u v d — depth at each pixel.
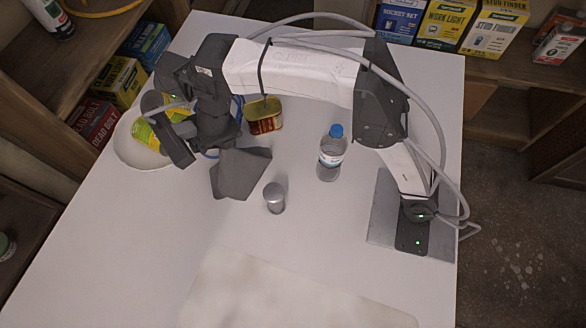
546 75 1.302
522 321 1.329
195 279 0.683
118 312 0.658
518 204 1.566
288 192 0.775
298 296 0.663
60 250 0.721
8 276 0.978
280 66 0.398
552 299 1.365
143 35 1.119
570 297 1.367
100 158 0.831
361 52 0.387
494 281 1.404
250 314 0.649
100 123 0.961
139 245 0.722
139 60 1.129
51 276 0.695
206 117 0.531
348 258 0.699
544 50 1.280
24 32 0.875
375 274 0.682
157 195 0.779
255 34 0.515
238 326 0.639
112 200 0.775
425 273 0.681
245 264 0.695
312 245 0.714
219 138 0.571
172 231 0.736
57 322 0.652
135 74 1.072
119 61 1.063
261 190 0.779
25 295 0.678
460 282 1.405
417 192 0.573
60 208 1.093
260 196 0.771
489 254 1.458
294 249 0.710
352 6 1.584
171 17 1.222
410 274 0.680
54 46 0.847
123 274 0.693
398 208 0.733
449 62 0.960
